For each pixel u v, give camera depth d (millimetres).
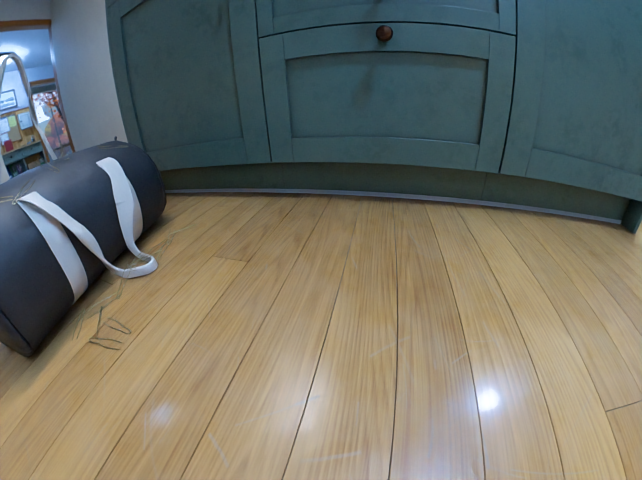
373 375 206
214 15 391
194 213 586
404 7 316
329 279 336
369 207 549
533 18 245
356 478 126
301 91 463
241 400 186
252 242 438
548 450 103
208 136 571
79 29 1083
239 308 292
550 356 180
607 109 270
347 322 267
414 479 119
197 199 685
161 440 141
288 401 187
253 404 183
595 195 414
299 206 576
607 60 216
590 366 150
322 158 528
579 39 226
